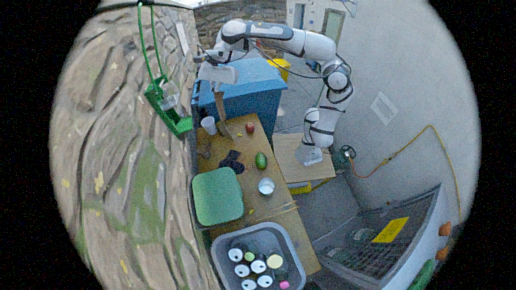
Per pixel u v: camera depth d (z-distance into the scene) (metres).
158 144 0.377
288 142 1.023
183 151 0.589
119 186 0.156
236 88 0.834
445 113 0.221
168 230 0.268
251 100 0.931
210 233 0.526
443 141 0.272
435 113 0.313
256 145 0.807
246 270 0.357
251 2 1.317
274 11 1.549
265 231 0.541
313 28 3.459
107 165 0.133
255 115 0.946
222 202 0.438
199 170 0.712
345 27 0.763
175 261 0.215
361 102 1.011
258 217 0.583
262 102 0.983
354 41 0.771
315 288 0.685
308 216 1.302
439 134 0.305
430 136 0.391
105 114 0.137
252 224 0.563
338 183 1.501
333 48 0.329
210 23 1.443
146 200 0.235
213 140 0.827
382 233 0.480
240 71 0.950
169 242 0.243
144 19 0.204
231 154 0.768
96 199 0.077
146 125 0.318
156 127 0.382
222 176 0.493
